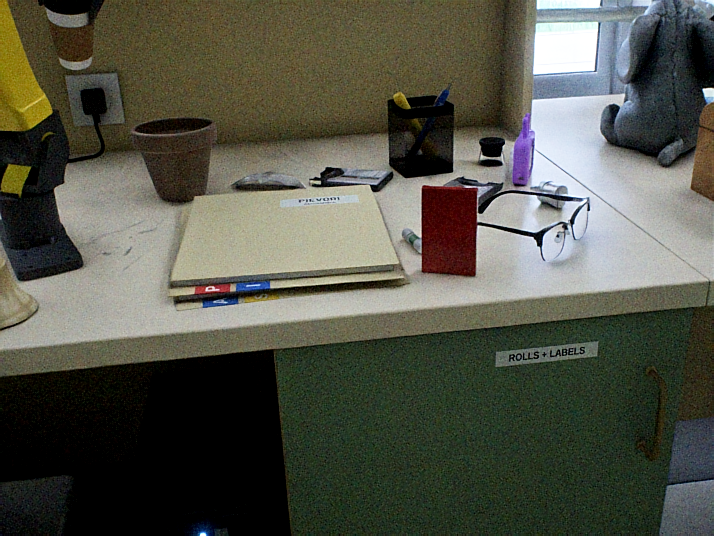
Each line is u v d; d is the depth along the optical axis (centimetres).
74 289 81.2
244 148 131.4
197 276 78.6
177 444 119.2
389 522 86.2
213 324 72.8
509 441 84.1
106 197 109.4
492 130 136.5
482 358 79.4
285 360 76.2
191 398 130.8
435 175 113.3
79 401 151.0
